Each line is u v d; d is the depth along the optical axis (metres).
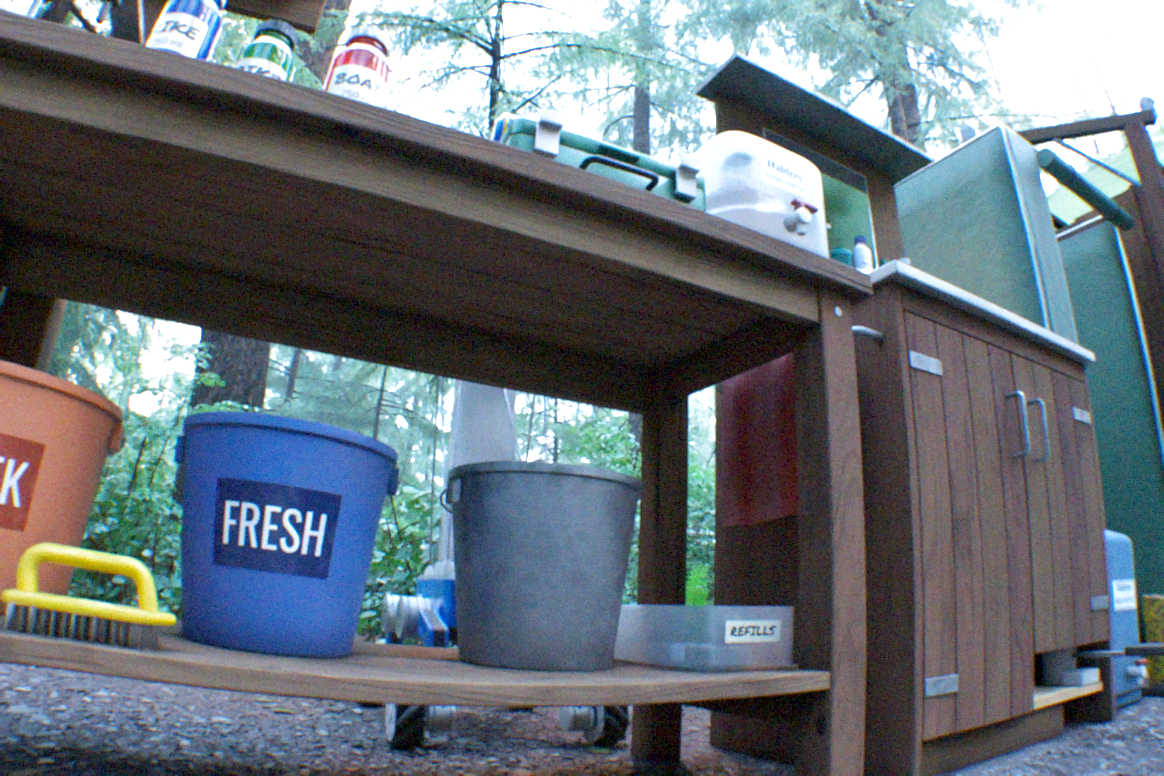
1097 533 1.361
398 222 0.938
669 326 1.246
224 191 0.860
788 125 1.981
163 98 0.665
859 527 0.968
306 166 0.729
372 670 0.685
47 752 0.748
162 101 0.664
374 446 0.820
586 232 0.883
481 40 7.113
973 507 1.139
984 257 2.321
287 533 0.730
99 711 1.028
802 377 1.058
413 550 2.843
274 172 0.715
